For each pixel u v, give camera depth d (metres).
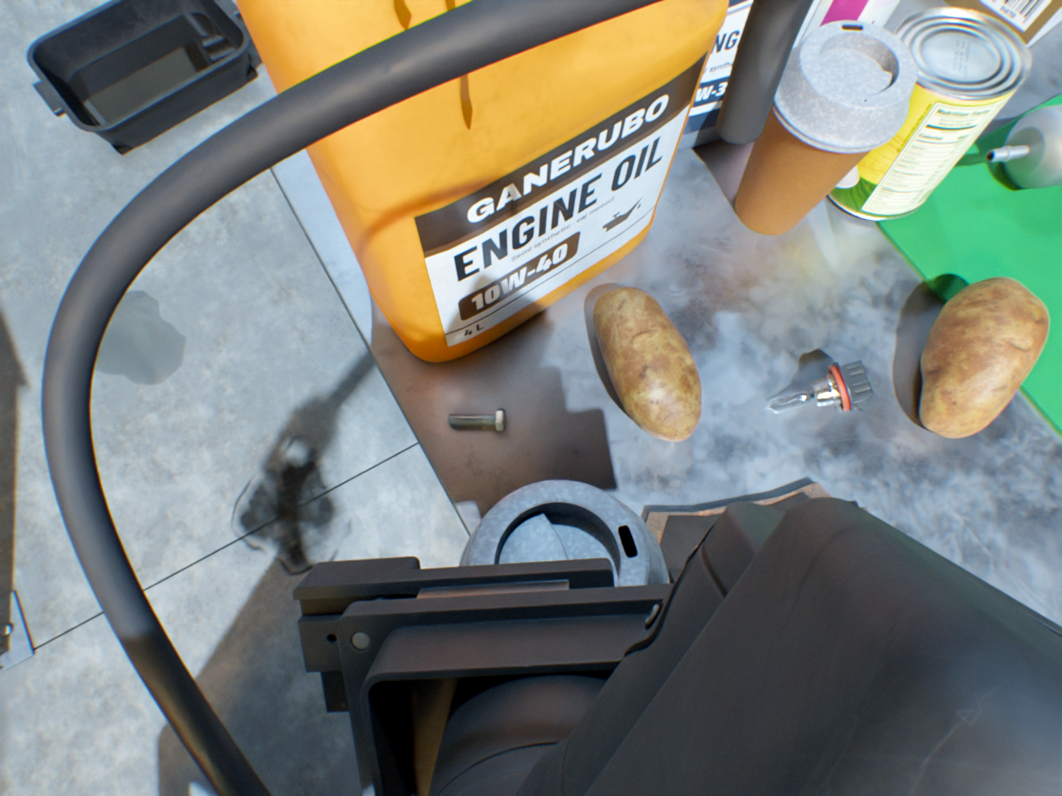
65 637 1.051
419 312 0.328
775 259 0.428
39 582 1.079
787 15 0.056
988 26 0.361
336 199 0.273
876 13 0.436
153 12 1.429
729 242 0.431
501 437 0.385
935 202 0.439
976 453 0.385
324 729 1.012
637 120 0.284
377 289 0.347
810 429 0.389
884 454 0.384
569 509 0.222
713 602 0.057
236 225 1.311
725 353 0.405
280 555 1.098
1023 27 0.475
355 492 1.135
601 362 0.402
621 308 0.361
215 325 1.238
